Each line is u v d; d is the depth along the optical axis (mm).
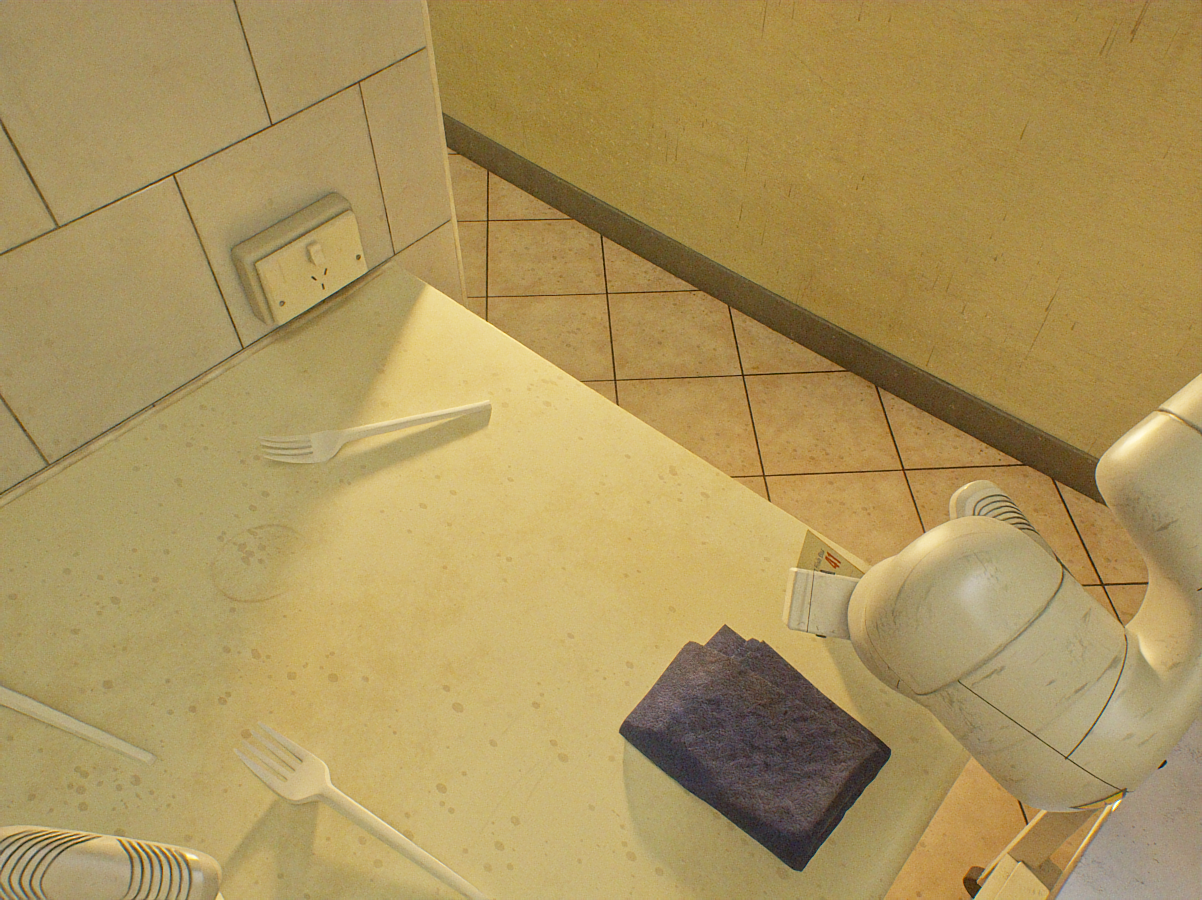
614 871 707
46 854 393
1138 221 1705
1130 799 786
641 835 722
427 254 1160
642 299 2468
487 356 1031
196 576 854
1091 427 2002
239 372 1007
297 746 752
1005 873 1411
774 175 2138
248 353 1017
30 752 757
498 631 825
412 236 1125
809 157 2052
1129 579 1972
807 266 2227
